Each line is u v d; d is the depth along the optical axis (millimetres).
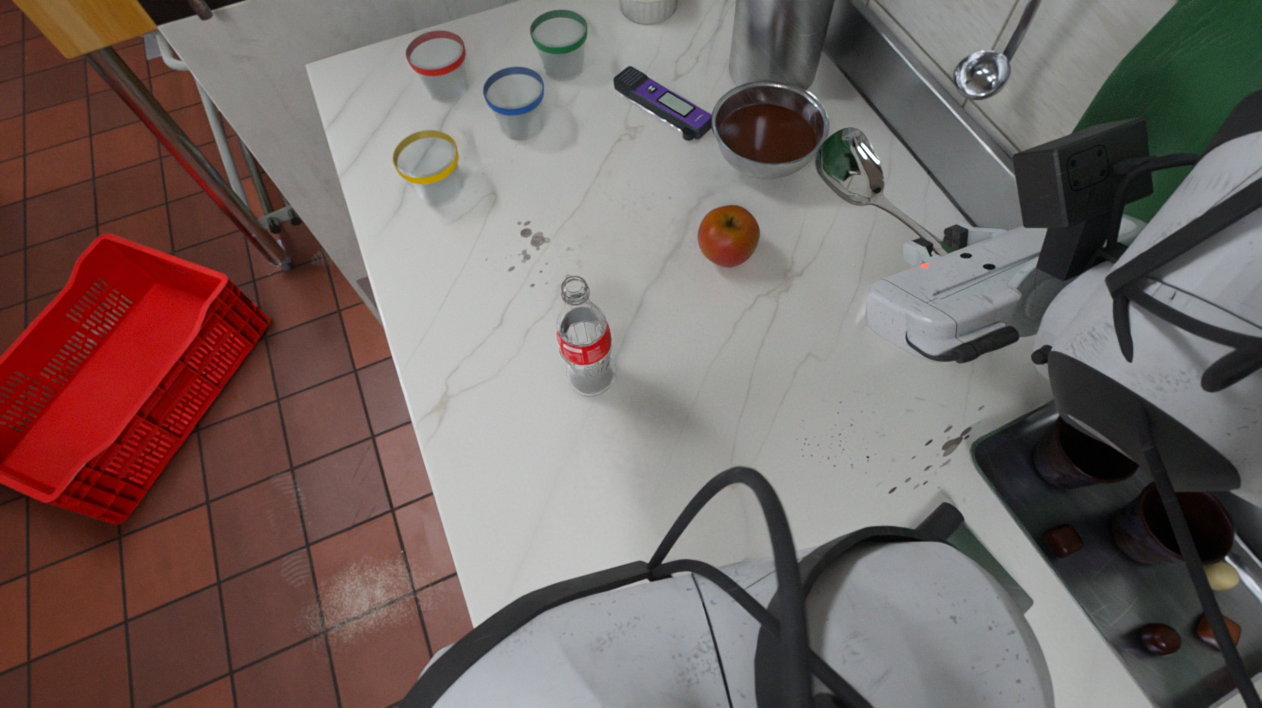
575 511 642
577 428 681
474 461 667
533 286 761
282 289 1849
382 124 886
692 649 232
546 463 664
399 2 1064
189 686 1394
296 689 1387
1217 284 265
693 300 748
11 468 1608
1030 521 627
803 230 790
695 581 275
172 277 1758
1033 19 634
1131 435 286
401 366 718
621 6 969
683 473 657
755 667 222
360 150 865
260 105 1102
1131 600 593
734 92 815
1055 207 382
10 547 1536
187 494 1585
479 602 605
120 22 1180
